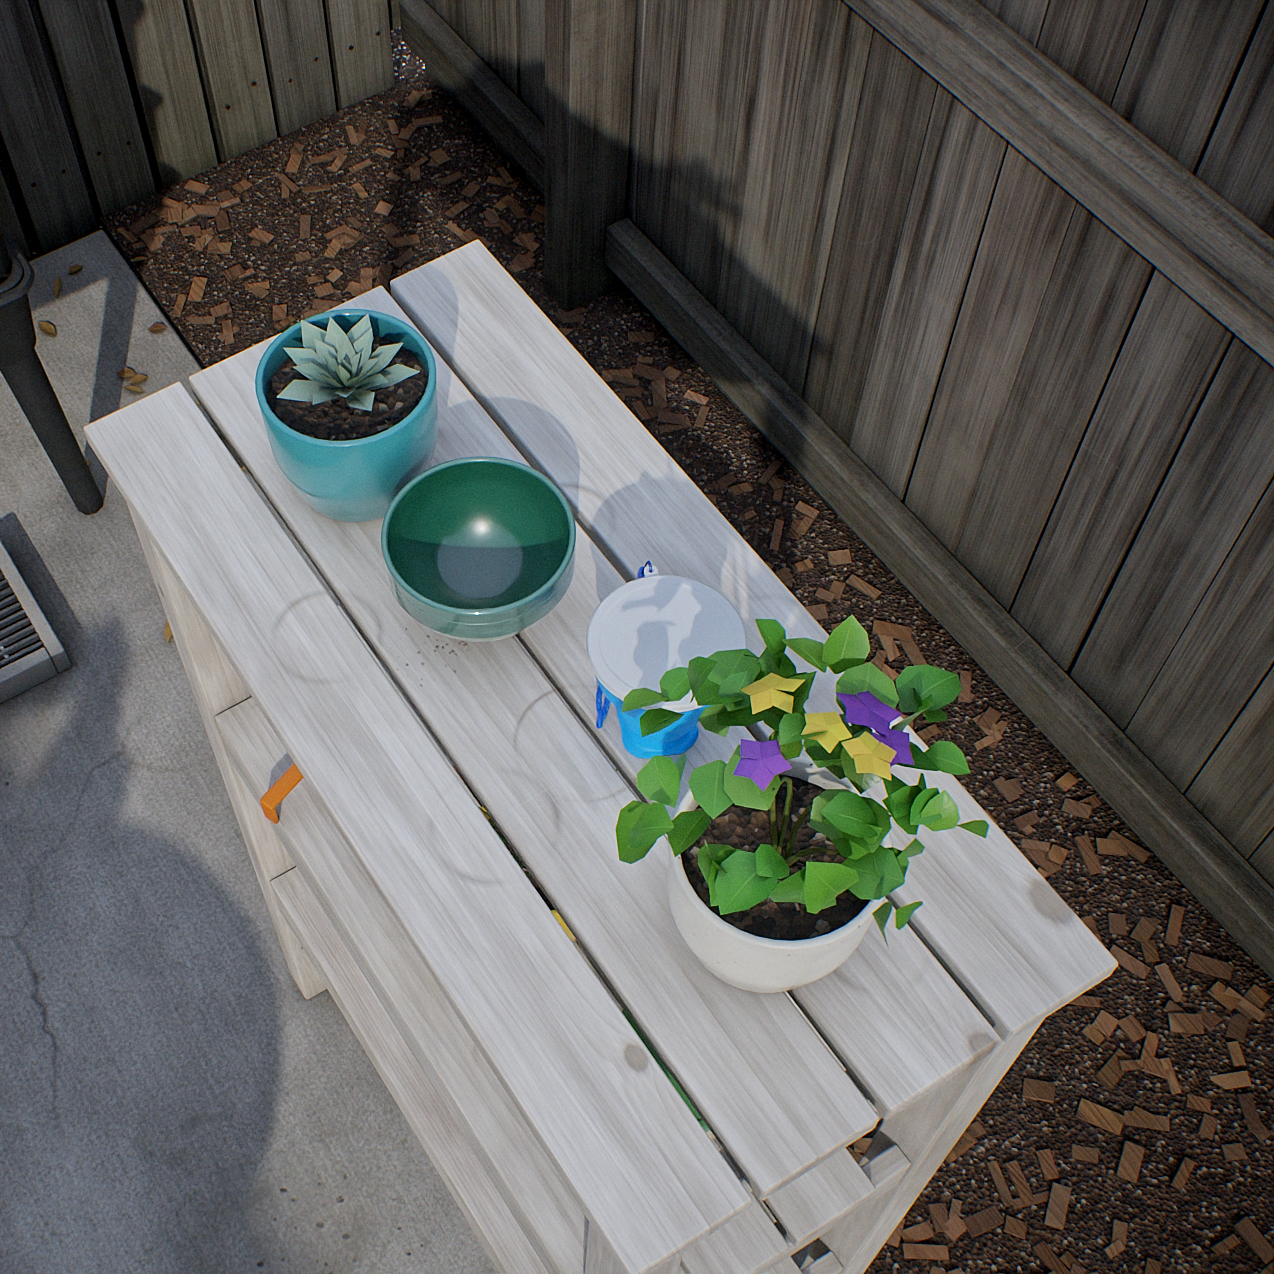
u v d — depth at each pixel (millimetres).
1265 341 1422
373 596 1067
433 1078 1283
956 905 937
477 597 1054
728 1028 909
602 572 1066
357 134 2730
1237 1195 1803
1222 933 1954
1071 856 2014
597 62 2152
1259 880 1839
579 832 974
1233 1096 1857
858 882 786
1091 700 1966
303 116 2736
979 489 1971
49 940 2033
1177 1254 1776
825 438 2184
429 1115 1558
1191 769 1865
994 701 2128
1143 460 1692
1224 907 1867
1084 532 1832
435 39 2613
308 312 2540
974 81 1584
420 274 1208
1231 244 1408
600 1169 874
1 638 2220
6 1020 1984
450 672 1035
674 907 885
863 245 1936
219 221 2644
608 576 1064
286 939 1820
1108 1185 1816
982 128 1667
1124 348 1636
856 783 785
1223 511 1626
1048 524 1881
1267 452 1537
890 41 1724
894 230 1871
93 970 2009
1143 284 1576
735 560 1064
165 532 1103
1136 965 1937
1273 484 1552
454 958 939
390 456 1027
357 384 1041
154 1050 1954
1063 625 1951
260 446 1135
